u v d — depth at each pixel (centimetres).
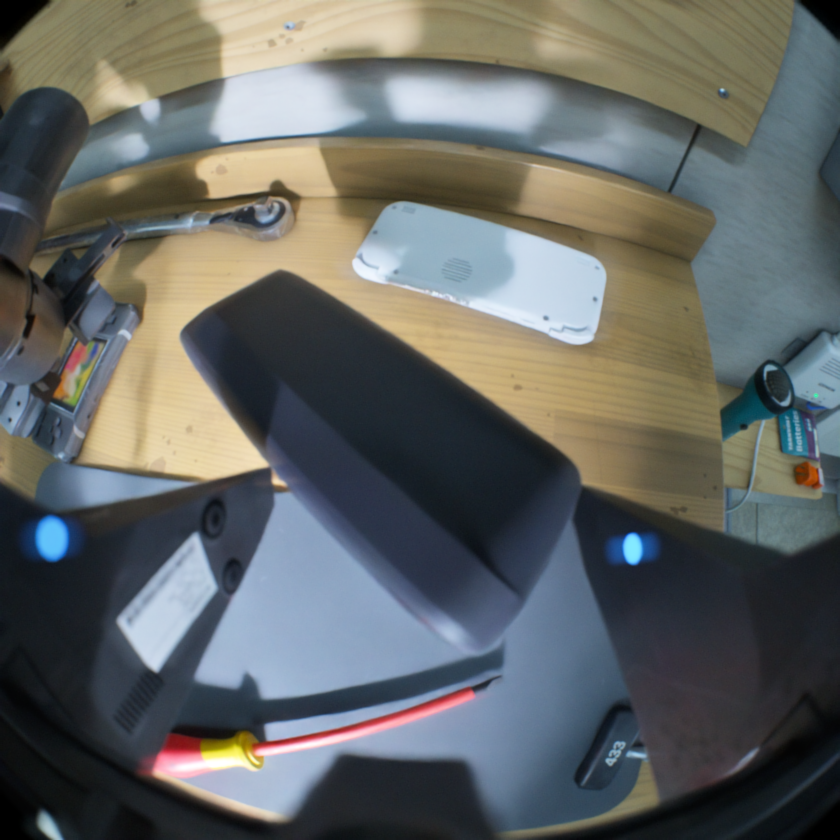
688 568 5.3
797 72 10.2
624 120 24.3
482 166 29.2
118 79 19.5
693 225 28.2
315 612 22.0
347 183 32.9
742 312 39.9
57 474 24.6
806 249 26.9
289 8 16.9
